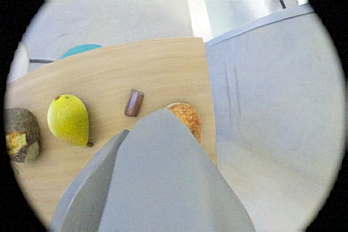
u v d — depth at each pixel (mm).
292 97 431
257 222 304
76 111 164
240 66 669
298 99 406
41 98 184
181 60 252
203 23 1010
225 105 868
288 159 479
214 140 297
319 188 302
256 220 313
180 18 953
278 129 522
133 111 223
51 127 148
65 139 162
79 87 207
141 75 236
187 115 238
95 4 746
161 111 68
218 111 956
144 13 871
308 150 381
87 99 214
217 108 960
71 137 165
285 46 400
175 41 244
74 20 722
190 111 239
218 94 915
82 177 51
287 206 311
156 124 55
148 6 869
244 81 670
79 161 221
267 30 450
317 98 326
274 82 500
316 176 336
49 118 146
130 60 226
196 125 244
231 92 788
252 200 397
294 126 441
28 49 622
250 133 700
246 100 687
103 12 781
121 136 74
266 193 405
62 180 212
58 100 153
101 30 805
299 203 297
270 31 438
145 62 234
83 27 758
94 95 217
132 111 222
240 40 614
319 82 307
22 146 140
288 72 423
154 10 887
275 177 466
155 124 56
